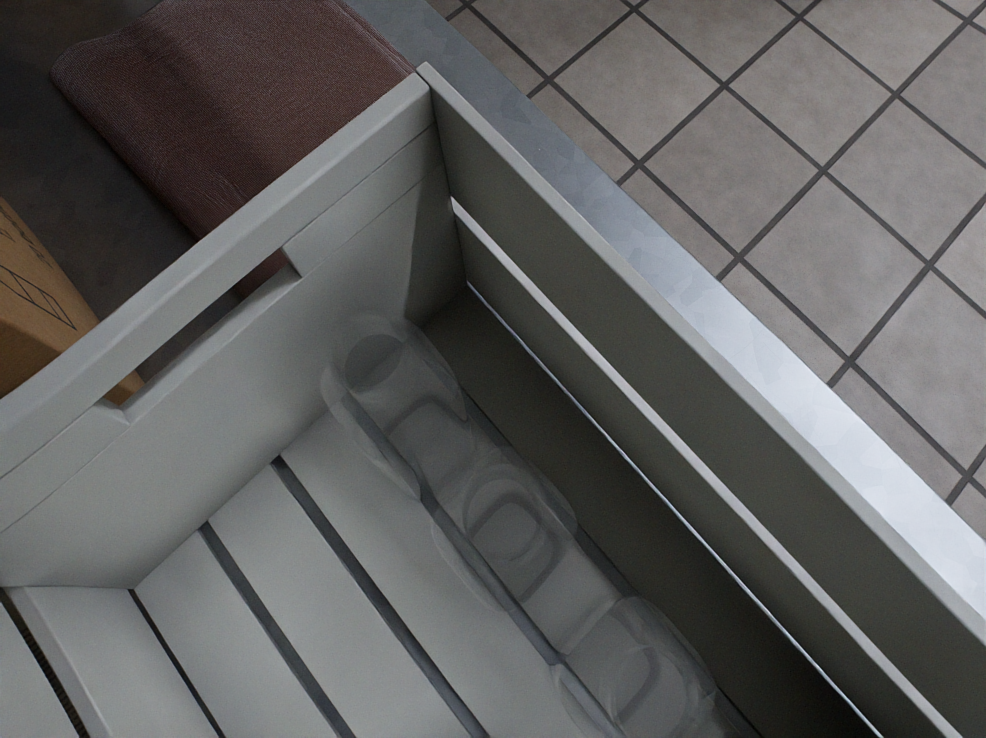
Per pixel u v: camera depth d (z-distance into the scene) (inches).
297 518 15.98
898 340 27.16
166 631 15.12
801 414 17.14
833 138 30.39
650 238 18.80
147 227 18.88
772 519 11.43
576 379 15.50
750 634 15.16
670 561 15.68
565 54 31.89
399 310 16.00
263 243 10.77
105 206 19.11
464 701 14.70
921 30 32.55
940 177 29.75
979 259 28.40
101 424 10.70
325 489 16.20
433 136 12.26
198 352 11.76
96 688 11.89
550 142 19.84
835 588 11.13
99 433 10.81
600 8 32.84
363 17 21.41
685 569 15.62
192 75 20.36
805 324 27.37
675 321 9.84
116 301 18.12
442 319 17.67
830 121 30.70
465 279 17.65
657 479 15.45
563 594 15.43
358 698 14.70
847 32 32.48
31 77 20.57
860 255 28.42
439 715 14.60
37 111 20.17
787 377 17.47
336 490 16.20
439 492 16.19
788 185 29.54
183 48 20.71
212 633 15.12
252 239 10.51
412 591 15.45
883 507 16.37
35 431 9.71
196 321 17.93
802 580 12.31
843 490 9.03
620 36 32.26
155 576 15.51
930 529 16.19
